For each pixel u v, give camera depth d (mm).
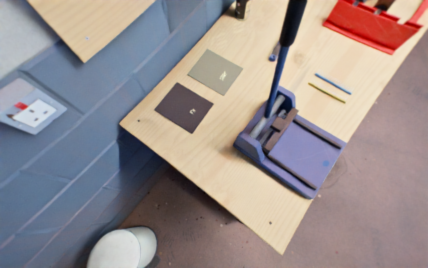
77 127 645
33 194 676
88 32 480
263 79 827
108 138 789
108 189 1026
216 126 761
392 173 1589
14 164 567
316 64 847
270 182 693
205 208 1503
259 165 712
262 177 698
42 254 921
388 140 1671
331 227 1467
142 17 609
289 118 667
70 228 966
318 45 876
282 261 1399
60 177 725
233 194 680
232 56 865
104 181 949
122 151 919
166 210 1501
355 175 1583
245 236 1444
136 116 776
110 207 1164
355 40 877
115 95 690
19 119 460
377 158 1625
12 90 449
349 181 1568
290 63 850
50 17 415
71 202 850
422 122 1717
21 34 425
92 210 1025
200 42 889
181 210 1500
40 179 659
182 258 1404
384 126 1709
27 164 598
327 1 948
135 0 529
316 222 1476
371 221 1483
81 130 664
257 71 840
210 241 1435
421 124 1712
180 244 1430
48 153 623
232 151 729
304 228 1463
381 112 1749
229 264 1392
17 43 428
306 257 1408
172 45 782
